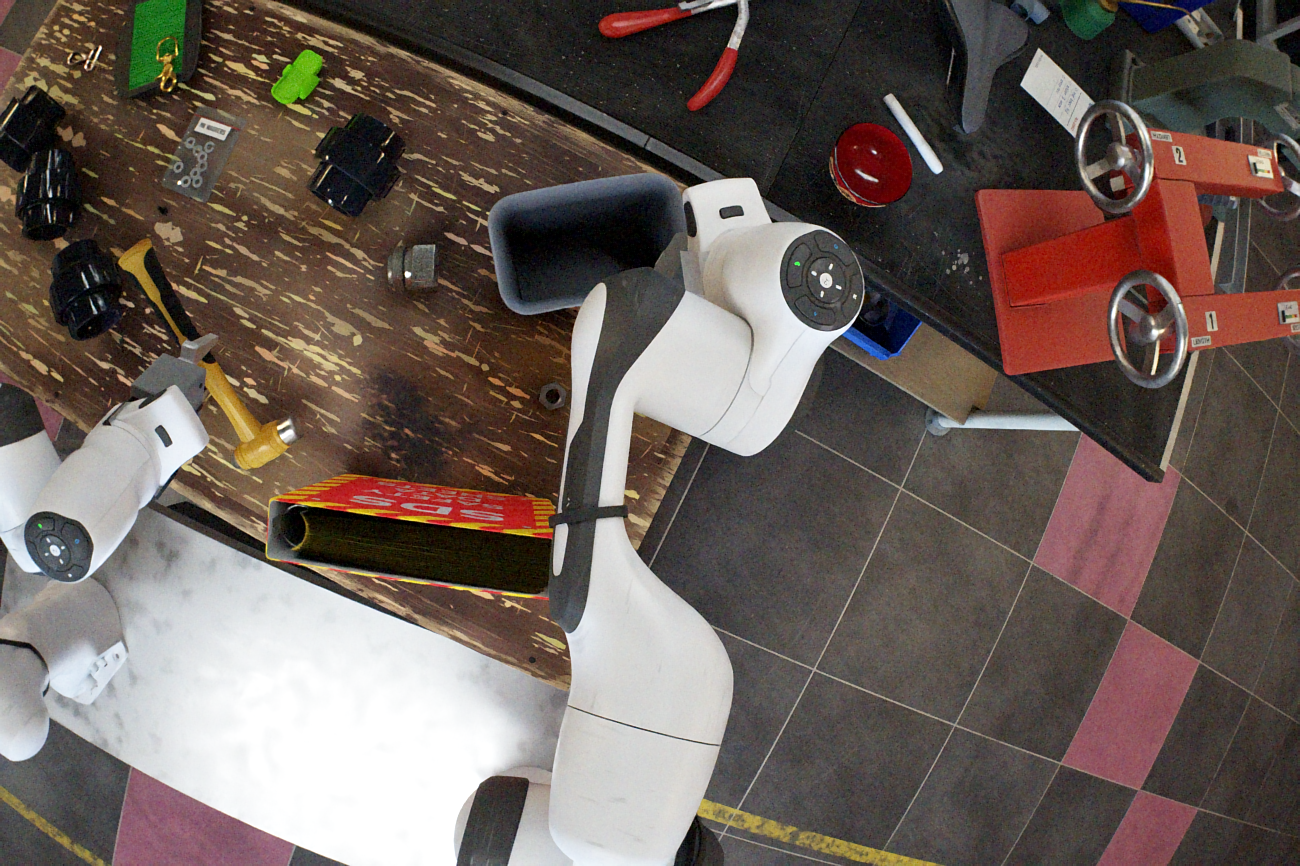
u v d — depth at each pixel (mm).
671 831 458
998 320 1051
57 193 738
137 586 980
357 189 821
